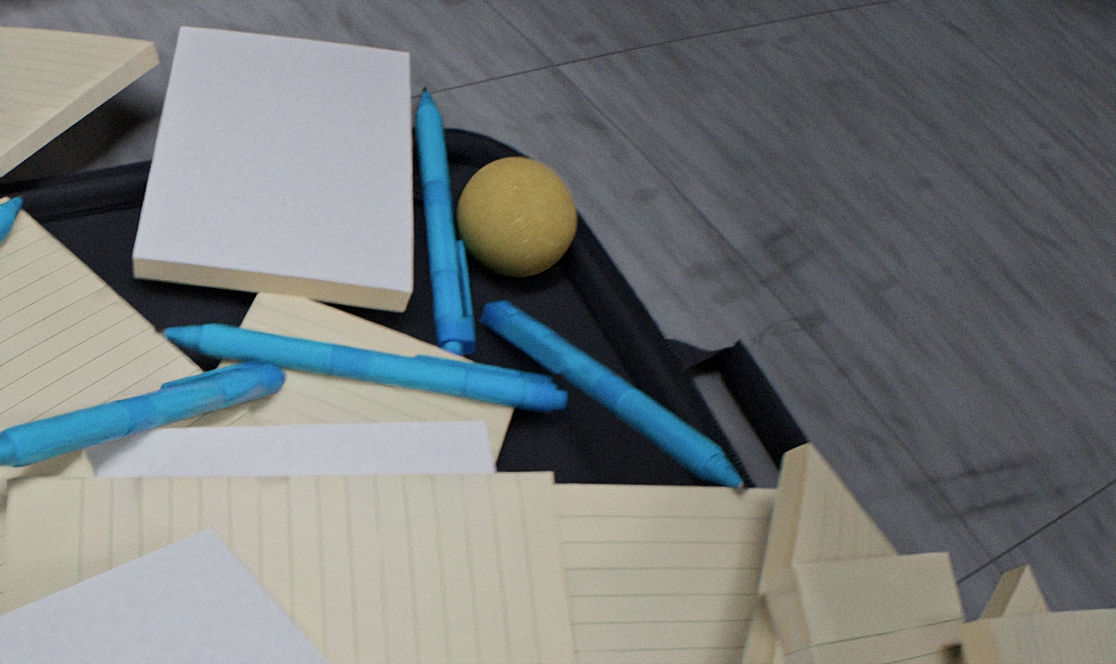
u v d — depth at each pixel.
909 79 0.596
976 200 0.542
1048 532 0.432
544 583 0.337
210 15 0.600
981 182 0.550
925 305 0.500
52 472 0.377
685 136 0.557
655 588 0.348
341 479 0.358
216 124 0.507
